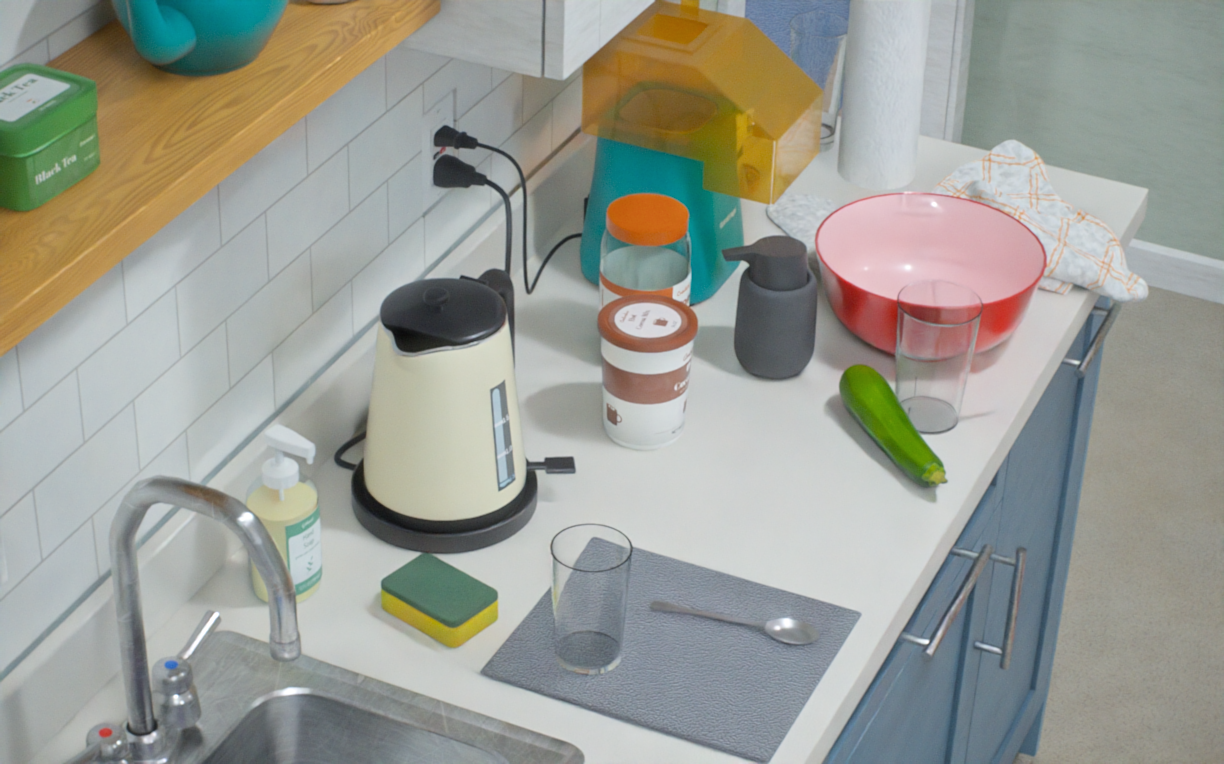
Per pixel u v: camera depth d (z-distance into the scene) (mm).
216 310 2286
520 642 2283
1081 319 2853
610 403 2544
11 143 1695
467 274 2725
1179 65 4461
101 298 2098
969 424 2616
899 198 2803
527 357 2700
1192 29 4416
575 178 2938
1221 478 4160
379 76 2466
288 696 2222
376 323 2587
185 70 1906
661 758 2162
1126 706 3654
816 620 2323
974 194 2895
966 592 2554
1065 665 3733
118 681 2223
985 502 2755
